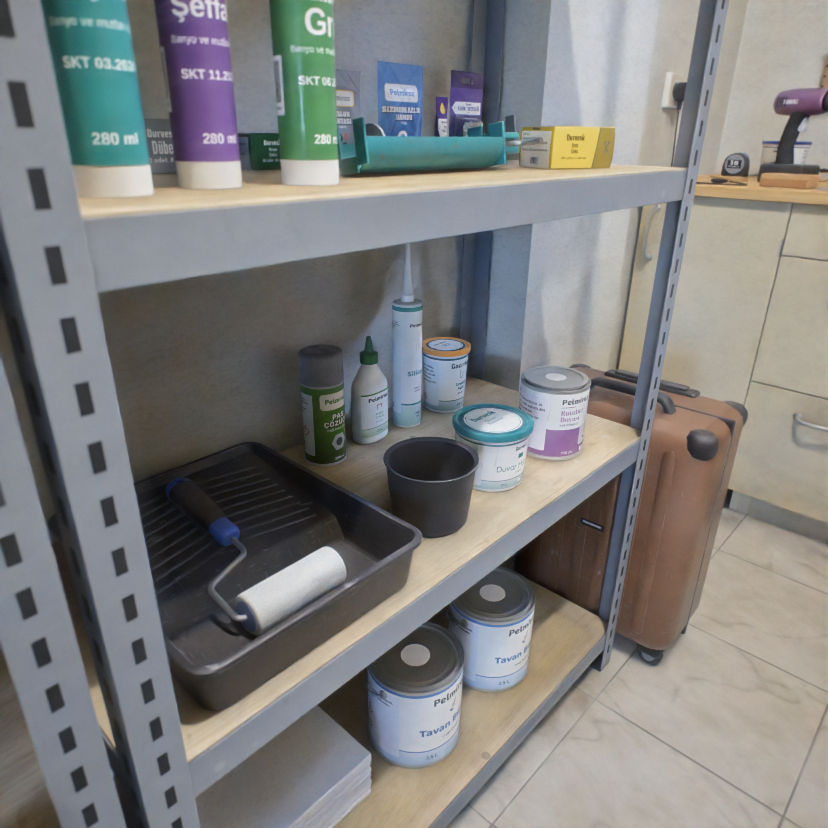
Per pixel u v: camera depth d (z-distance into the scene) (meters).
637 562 1.204
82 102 0.392
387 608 0.675
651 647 1.248
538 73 1.073
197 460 0.837
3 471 0.341
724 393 1.691
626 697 1.214
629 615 1.253
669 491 1.116
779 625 1.399
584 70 1.147
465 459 0.833
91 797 0.444
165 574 0.669
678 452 1.084
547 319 1.302
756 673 1.273
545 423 0.963
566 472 0.951
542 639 1.215
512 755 1.098
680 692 1.227
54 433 0.355
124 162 0.412
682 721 1.166
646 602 1.216
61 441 0.359
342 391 0.935
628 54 1.241
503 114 1.140
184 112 0.463
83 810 0.442
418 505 0.769
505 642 1.055
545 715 1.175
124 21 0.393
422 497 0.762
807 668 1.286
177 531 0.729
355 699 1.081
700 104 0.855
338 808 0.878
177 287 0.821
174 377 0.854
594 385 1.223
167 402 0.857
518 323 1.250
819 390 1.534
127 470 0.394
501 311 1.270
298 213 0.435
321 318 1.014
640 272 1.752
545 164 0.829
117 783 0.938
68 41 0.378
